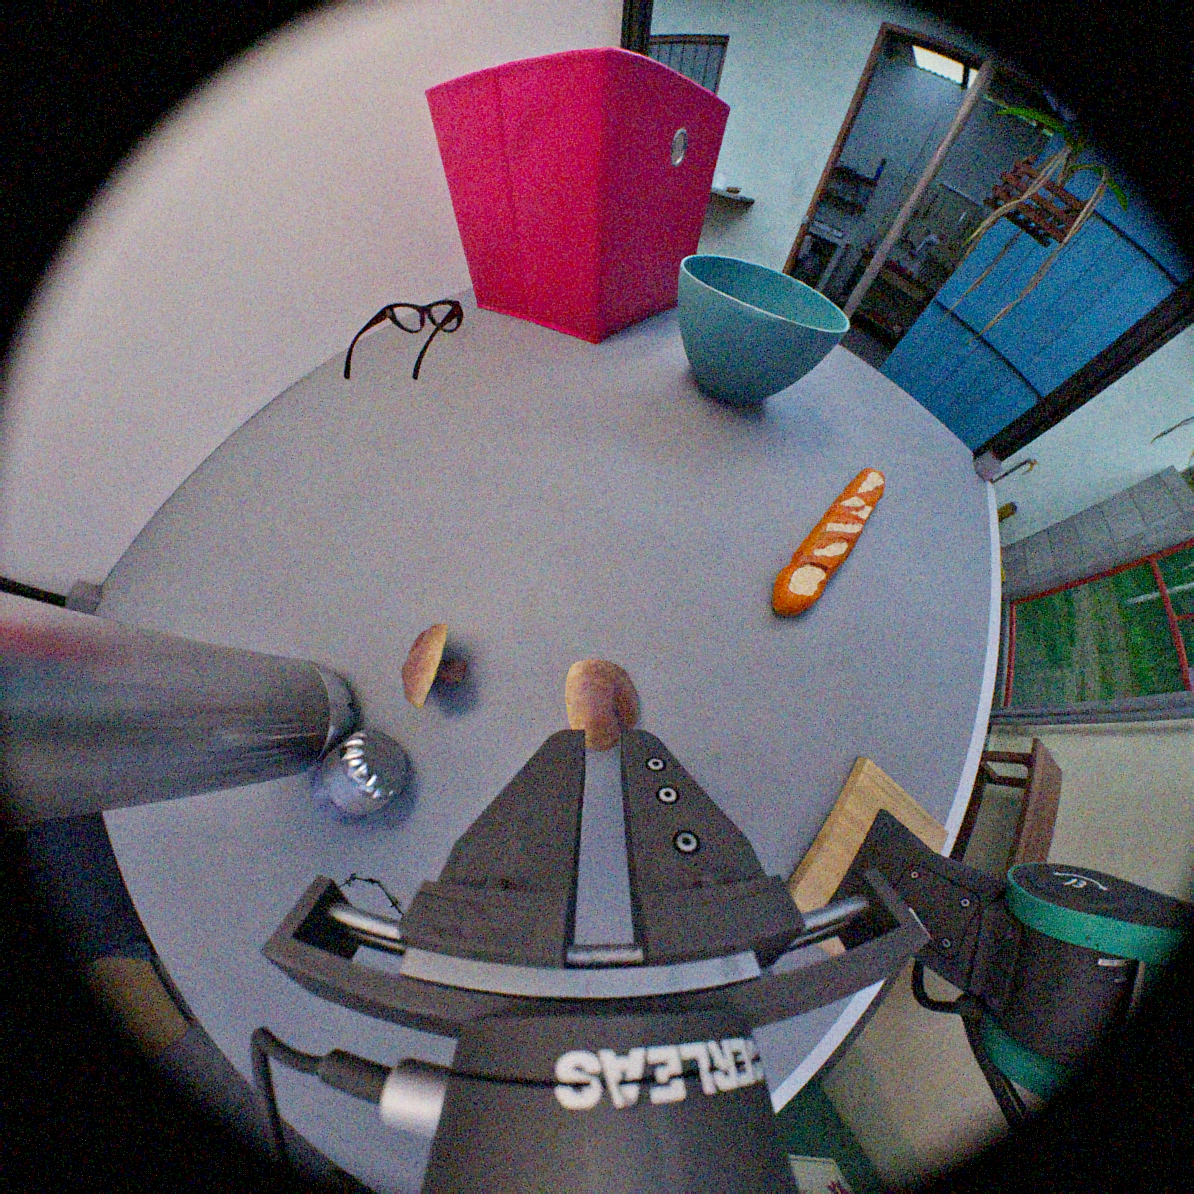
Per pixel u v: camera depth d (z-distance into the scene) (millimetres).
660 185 186
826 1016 108
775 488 259
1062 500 1036
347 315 278
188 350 144
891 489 284
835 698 196
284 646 172
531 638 195
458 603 198
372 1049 76
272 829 126
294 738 107
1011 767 857
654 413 279
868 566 240
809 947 131
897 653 213
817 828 163
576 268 242
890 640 217
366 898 123
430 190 220
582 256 227
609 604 207
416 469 235
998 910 57
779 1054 97
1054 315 507
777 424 295
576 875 68
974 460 356
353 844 135
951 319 946
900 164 1165
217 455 232
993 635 236
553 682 186
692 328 220
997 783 831
